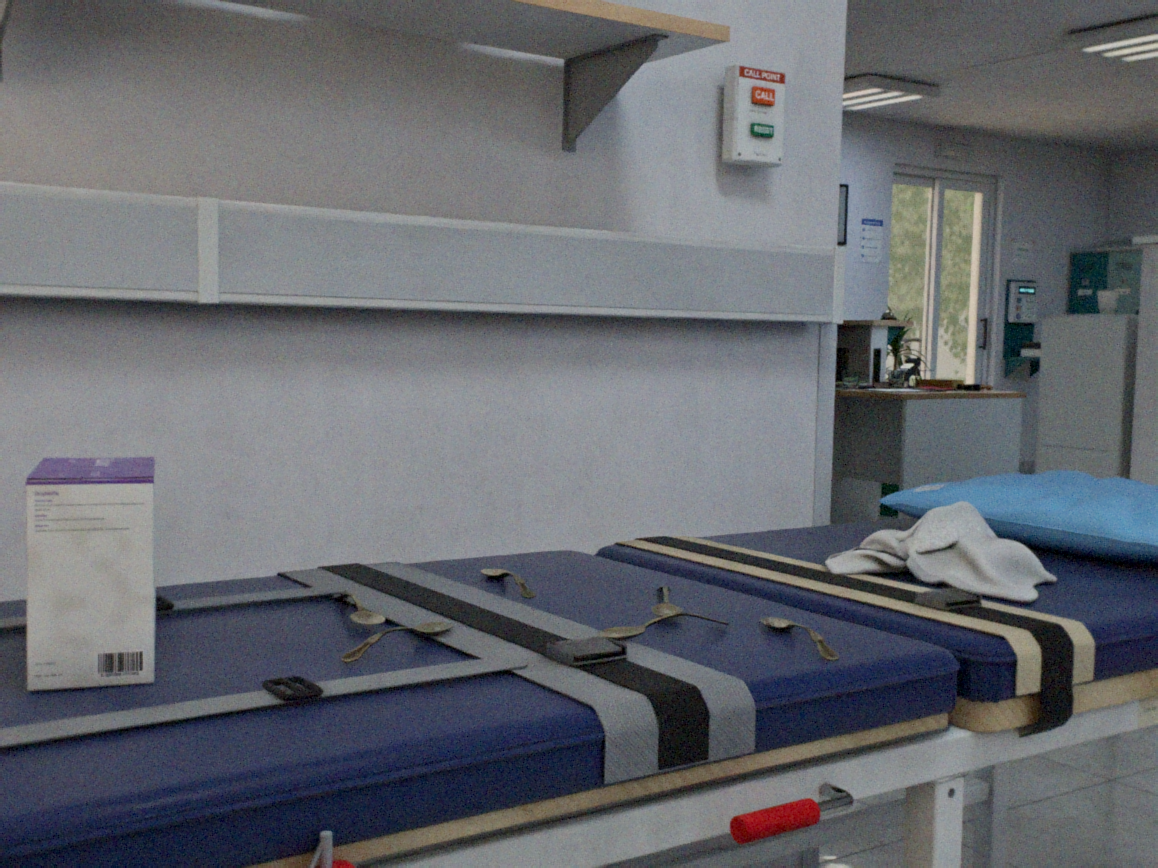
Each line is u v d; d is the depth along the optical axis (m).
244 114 1.531
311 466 1.611
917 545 1.559
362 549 1.659
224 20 1.510
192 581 1.538
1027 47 6.724
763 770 1.120
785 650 1.189
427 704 0.990
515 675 1.083
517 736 0.940
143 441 1.493
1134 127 9.127
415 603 1.337
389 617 1.278
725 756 1.045
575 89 1.741
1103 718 1.376
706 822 1.071
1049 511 1.743
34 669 1.007
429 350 1.691
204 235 1.446
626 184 1.849
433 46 1.662
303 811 0.845
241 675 1.063
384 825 0.880
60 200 1.361
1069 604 1.433
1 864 0.744
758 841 1.936
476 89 1.701
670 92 1.880
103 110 1.442
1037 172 9.854
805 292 1.971
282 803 0.837
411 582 1.448
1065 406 4.539
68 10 1.415
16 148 1.395
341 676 1.068
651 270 1.803
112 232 1.393
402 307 1.593
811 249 1.972
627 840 1.026
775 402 2.043
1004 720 1.260
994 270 9.725
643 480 1.907
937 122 9.023
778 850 1.949
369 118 1.620
